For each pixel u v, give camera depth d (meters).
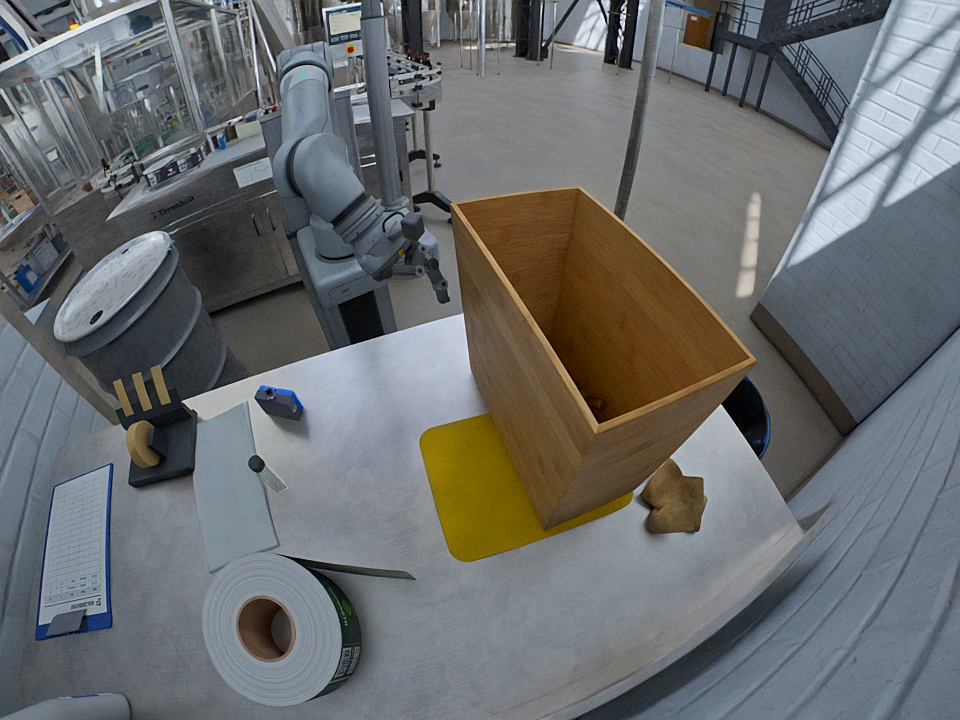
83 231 1.763
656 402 0.253
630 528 0.486
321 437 0.573
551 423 0.321
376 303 1.231
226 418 0.581
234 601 0.330
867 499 0.437
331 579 0.436
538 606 0.423
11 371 0.423
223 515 0.473
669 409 0.265
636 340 0.439
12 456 0.385
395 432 0.583
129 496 0.466
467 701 0.341
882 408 1.114
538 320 0.622
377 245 0.403
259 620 0.358
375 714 0.322
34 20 1.426
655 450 0.357
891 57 0.647
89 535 0.399
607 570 0.450
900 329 1.059
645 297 0.403
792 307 1.713
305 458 0.548
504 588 0.440
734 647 0.332
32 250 2.215
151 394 1.110
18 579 0.308
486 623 0.410
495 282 0.353
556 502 0.378
